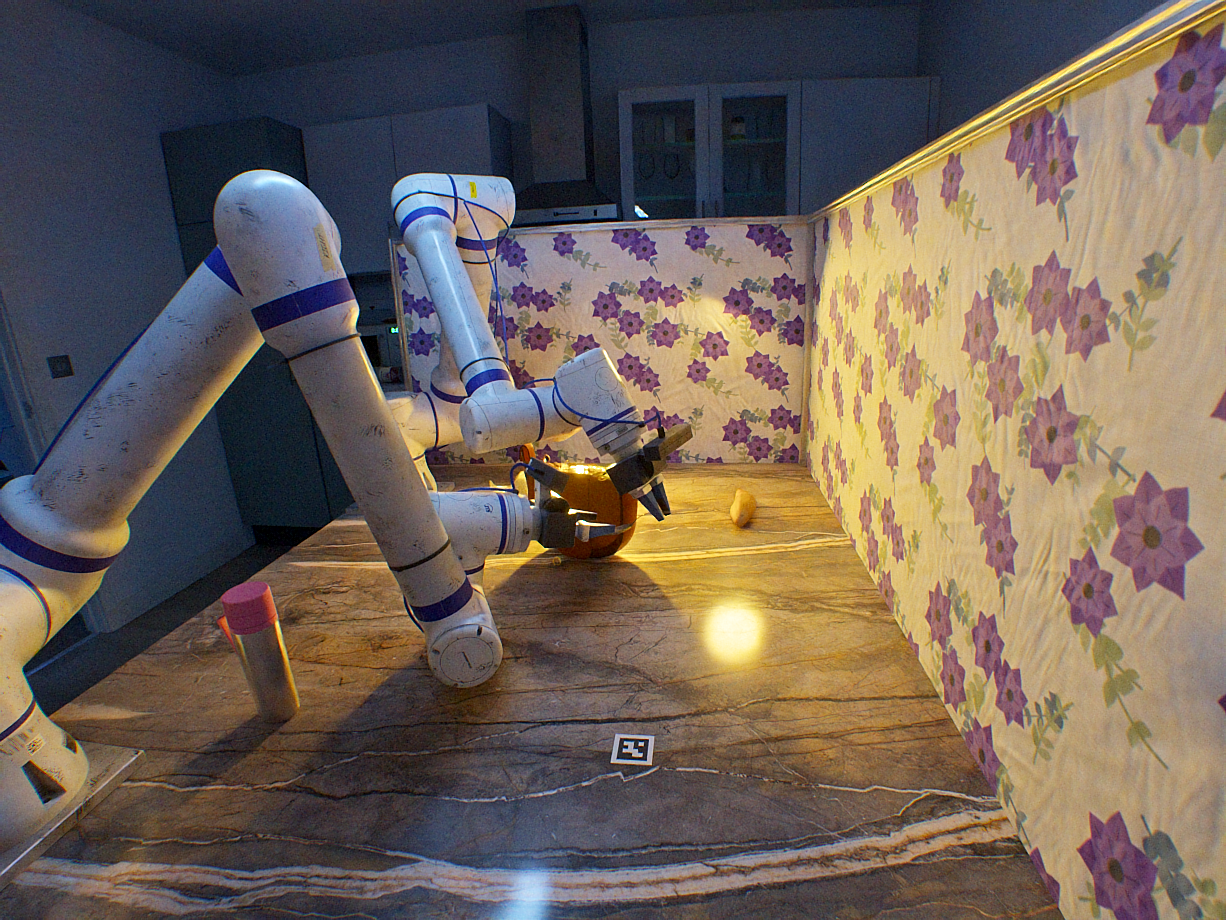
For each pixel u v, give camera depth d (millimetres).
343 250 2805
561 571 1195
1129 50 379
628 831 599
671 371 1803
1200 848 341
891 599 994
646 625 992
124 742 721
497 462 1959
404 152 2626
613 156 2828
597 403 976
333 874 549
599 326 1786
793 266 1669
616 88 2727
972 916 484
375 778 673
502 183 1271
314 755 708
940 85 2274
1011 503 601
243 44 2544
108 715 771
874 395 1100
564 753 713
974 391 687
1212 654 342
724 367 1781
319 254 594
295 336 597
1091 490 468
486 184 1247
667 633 966
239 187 548
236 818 611
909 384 911
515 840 590
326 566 1239
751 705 785
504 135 2757
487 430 985
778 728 739
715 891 528
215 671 876
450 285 1094
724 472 1779
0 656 562
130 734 735
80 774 627
